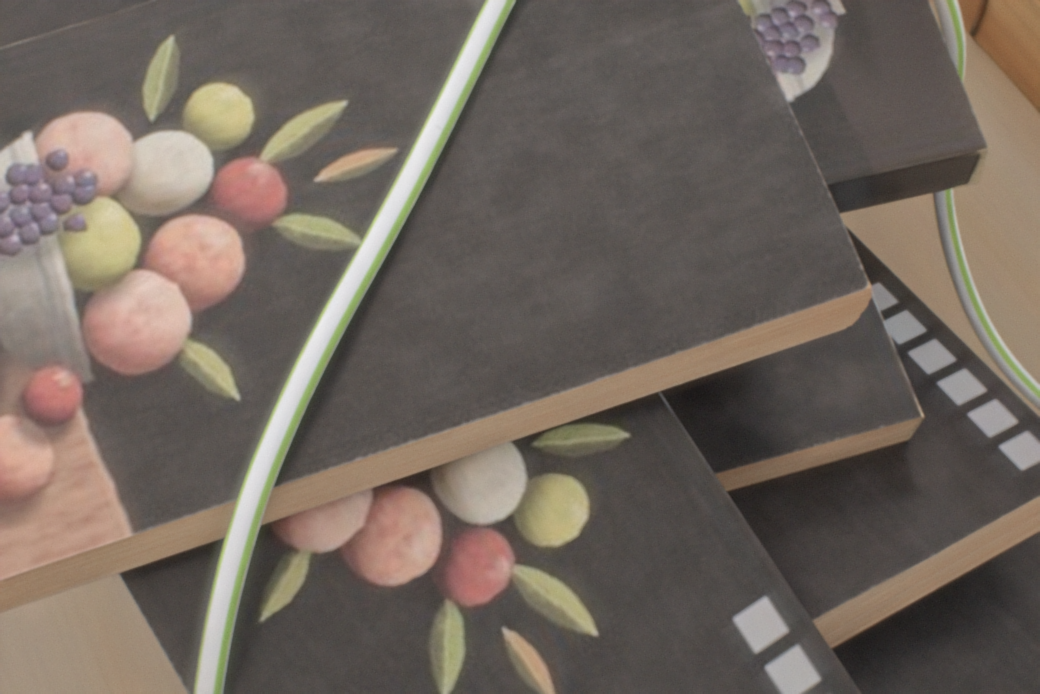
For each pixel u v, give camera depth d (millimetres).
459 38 344
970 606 392
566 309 321
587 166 332
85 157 337
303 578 330
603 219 327
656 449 340
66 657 433
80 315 324
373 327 321
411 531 333
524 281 324
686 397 367
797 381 368
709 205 327
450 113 332
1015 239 512
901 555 360
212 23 348
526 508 335
